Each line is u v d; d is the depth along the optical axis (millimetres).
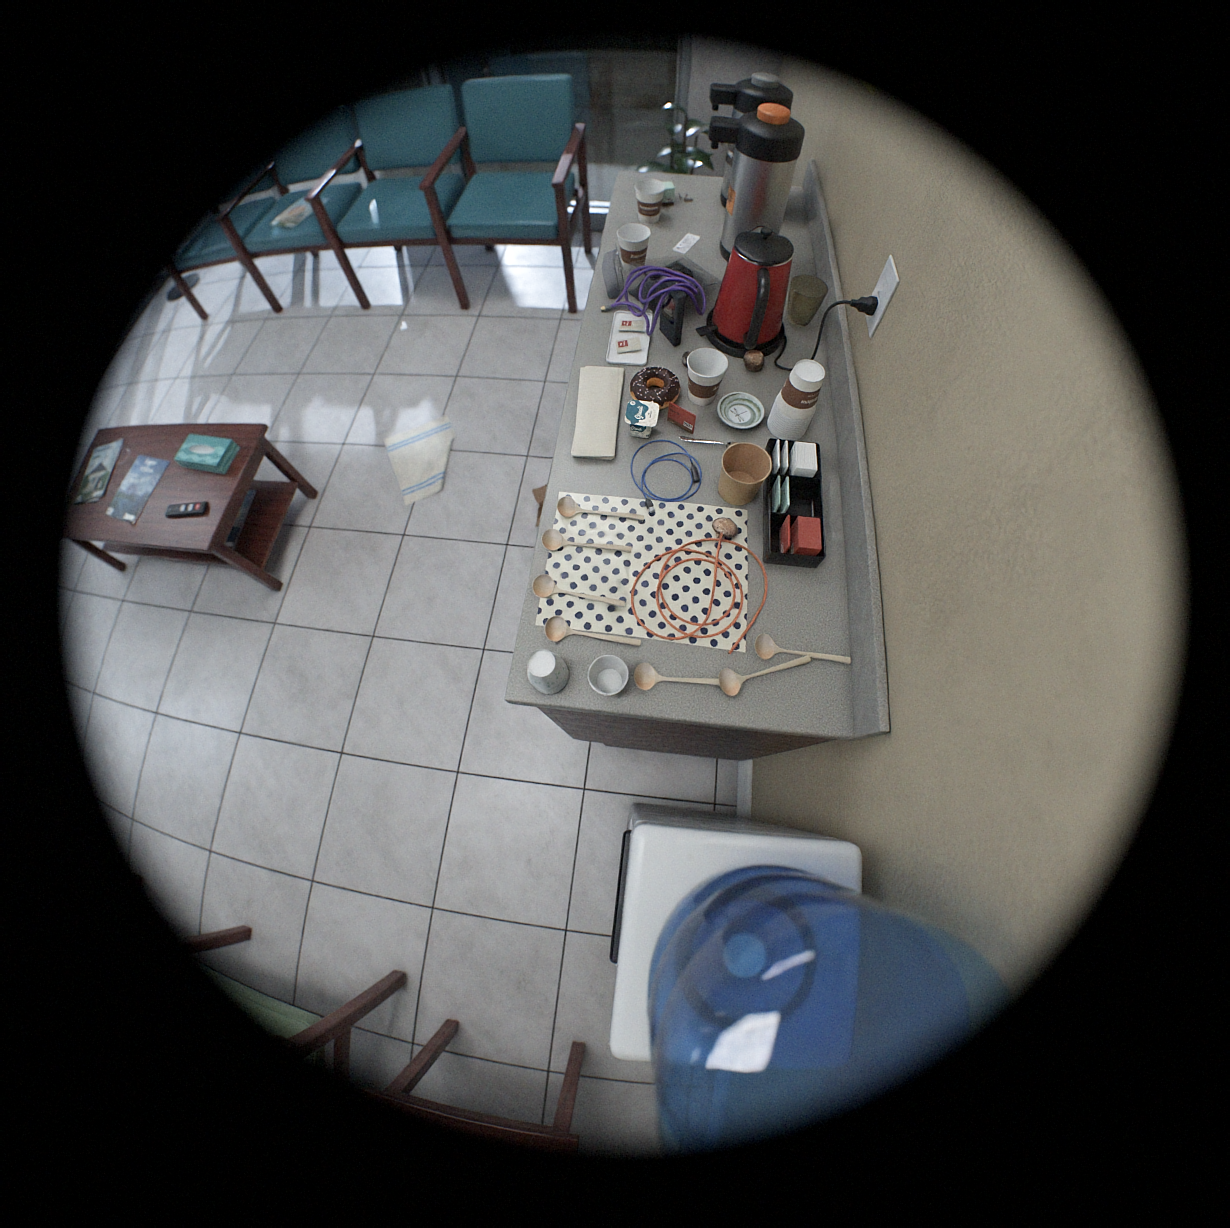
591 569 882
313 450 2112
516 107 1906
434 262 2599
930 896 530
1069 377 394
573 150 1888
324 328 2418
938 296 636
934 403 646
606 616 849
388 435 2133
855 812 766
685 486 947
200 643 1777
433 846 1524
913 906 560
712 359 979
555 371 2259
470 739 1651
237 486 1546
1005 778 444
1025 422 460
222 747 1631
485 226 2012
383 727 1665
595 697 798
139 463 1586
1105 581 350
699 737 1073
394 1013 1332
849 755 820
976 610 526
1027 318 450
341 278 2579
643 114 3316
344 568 1892
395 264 2606
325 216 1963
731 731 917
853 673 800
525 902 1464
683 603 857
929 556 638
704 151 2023
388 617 1815
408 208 2064
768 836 672
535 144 2049
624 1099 1245
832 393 1025
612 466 966
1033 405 447
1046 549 424
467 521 1965
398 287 2524
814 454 907
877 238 850
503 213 2014
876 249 855
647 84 3180
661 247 1228
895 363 772
